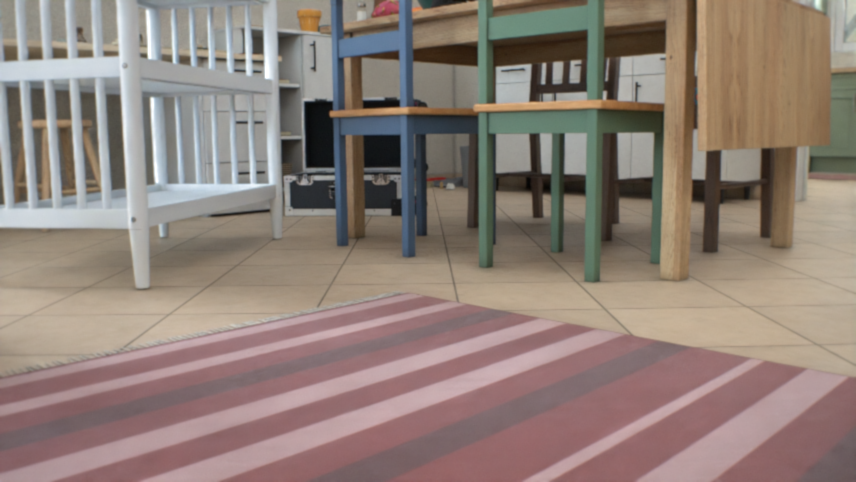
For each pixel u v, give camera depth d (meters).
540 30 1.971
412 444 0.931
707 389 1.114
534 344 1.366
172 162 3.776
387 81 5.256
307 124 3.928
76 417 1.024
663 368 1.217
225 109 3.588
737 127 1.917
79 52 3.163
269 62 2.712
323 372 1.218
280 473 0.853
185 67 2.098
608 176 2.647
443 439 0.946
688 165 1.921
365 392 1.122
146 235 1.894
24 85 1.893
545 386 1.139
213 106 2.784
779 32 2.086
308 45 4.365
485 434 0.960
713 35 1.796
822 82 2.356
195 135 2.811
